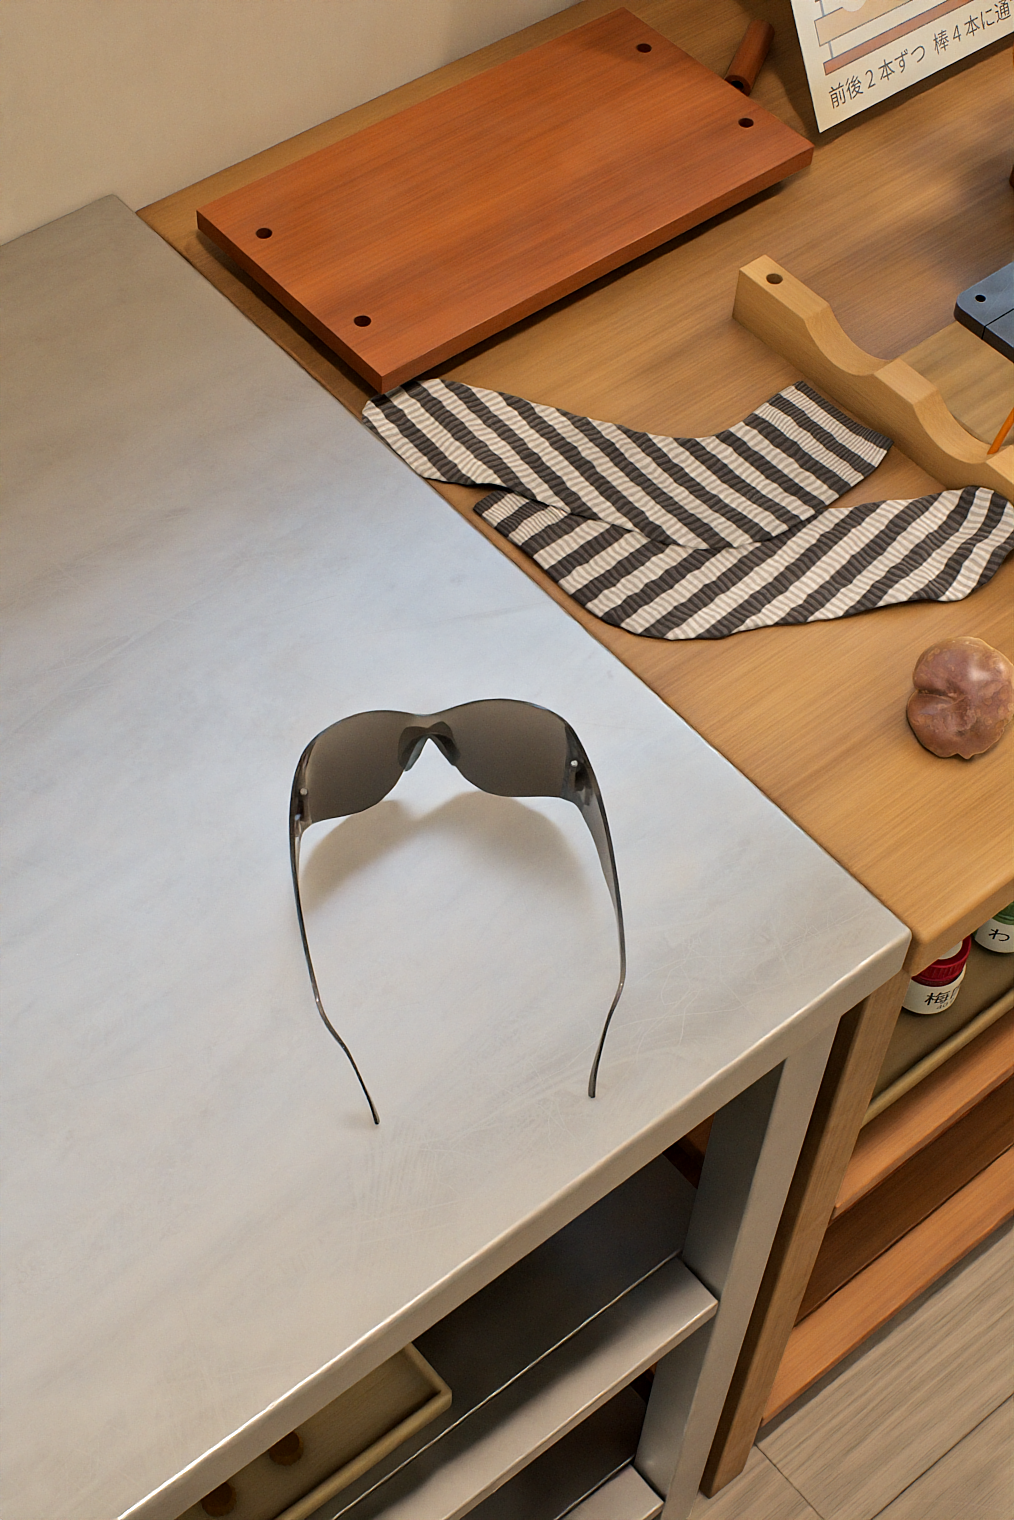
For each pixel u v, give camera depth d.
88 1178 0.943
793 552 1.190
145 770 1.069
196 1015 0.992
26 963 1.004
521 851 1.050
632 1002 1.005
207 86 1.320
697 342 1.288
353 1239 0.932
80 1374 0.892
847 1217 1.736
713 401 1.260
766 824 1.065
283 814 1.057
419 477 1.189
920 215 1.363
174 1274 0.919
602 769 1.080
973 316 1.277
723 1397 1.501
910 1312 1.799
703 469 1.223
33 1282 0.914
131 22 1.251
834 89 1.367
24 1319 0.905
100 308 1.256
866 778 1.109
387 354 1.226
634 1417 1.635
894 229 1.354
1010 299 1.287
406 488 1.184
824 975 1.017
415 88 1.416
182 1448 0.876
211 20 1.288
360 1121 0.964
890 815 1.096
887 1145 1.393
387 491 1.182
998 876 1.077
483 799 1.067
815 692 1.139
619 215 1.302
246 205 1.294
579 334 1.288
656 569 1.179
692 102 1.367
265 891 1.031
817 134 1.405
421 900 1.032
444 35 1.424
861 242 1.346
